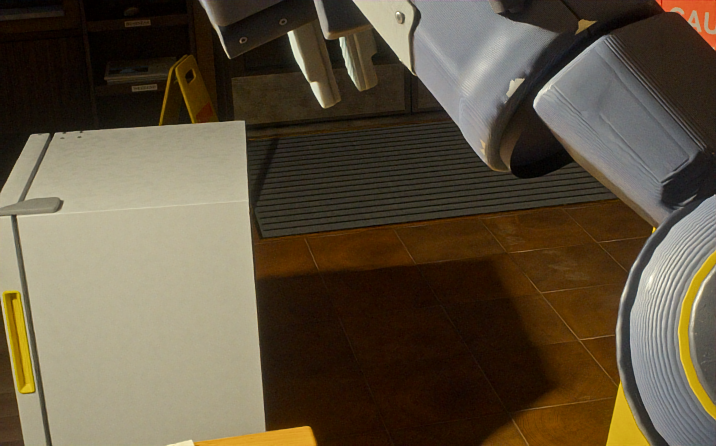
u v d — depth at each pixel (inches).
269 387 123.60
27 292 81.70
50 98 194.57
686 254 11.91
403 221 165.07
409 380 123.94
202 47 196.97
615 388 120.95
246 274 82.25
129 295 81.91
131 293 81.87
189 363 84.37
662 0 66.04
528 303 139.93
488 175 181.40
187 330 83.38
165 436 86.40
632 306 12.34
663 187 12.40
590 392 120.38
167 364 84.22
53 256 80.25
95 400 84.69
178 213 80.04
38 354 82.89
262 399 86.09
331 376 125.30
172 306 82.57
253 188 179.64
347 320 137.43
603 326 133.79
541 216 165.38
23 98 193.66
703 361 11.48
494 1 13.39
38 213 79.12
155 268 81.36
